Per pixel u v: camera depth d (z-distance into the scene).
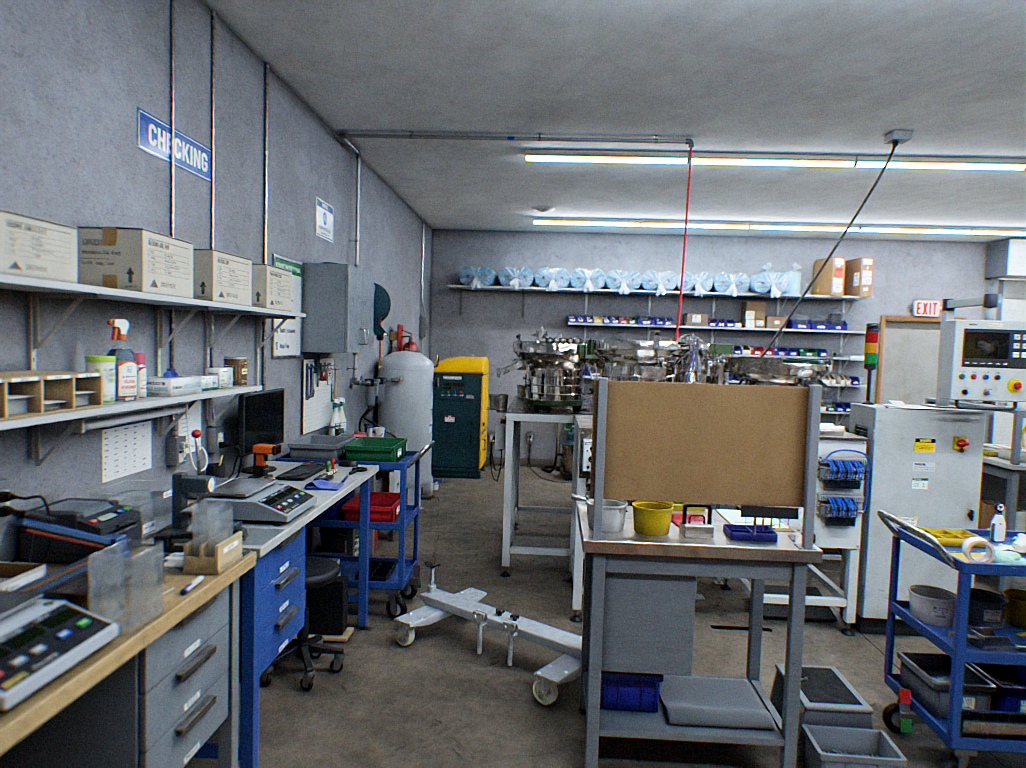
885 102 3.948
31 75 2.047
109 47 2.397
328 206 4.771
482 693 3.108
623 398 2.448
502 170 5.768
